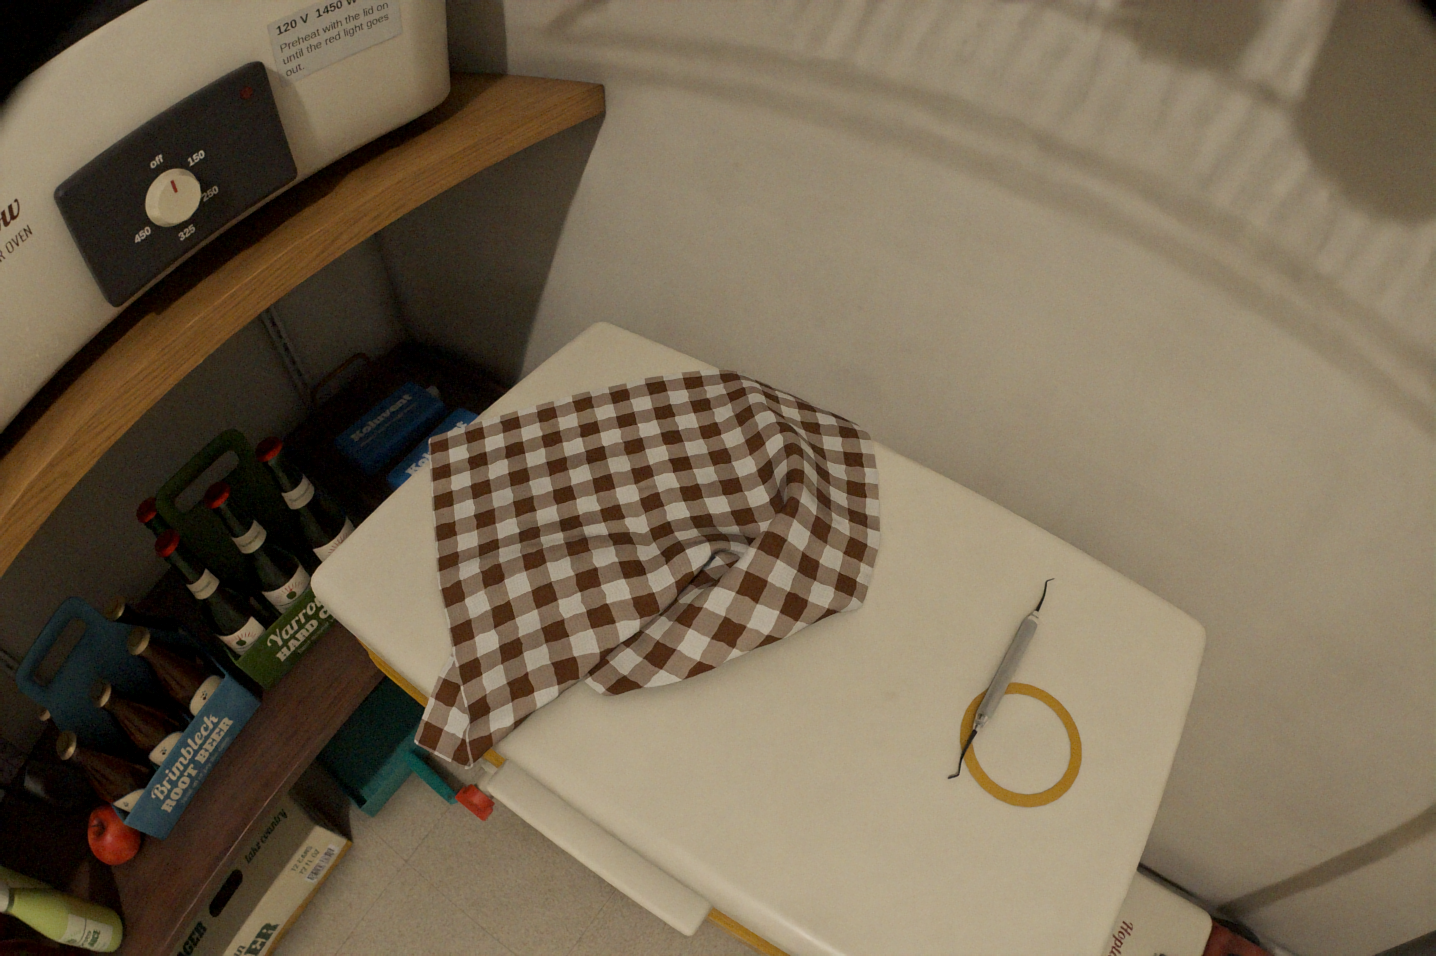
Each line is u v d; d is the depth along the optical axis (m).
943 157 0.390
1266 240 0.301
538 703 0.397
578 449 0.512
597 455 0.508
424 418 0.864
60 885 0.535
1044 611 0.461
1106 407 0.469
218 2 0.196
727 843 0.377
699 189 0.516
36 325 0.225
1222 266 0.333
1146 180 0.323
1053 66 0.298
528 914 0.979
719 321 0.630
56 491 0.260
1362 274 0.271
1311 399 0.354
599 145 0.524
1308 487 0.400
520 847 1.030
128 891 0.553
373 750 1.086
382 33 0.311
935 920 0.358
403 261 0.833
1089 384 0.463
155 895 0.557
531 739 0.401
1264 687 0.561
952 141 0.376
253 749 0.656
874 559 0.471
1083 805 0.393
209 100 0.234
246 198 0.301
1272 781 0.641
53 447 0.251
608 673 0.416
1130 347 0.420
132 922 0.536
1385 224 0.238
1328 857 0.661
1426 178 0.197
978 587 0.468
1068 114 0.319
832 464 0.510
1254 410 0.390
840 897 0.364
